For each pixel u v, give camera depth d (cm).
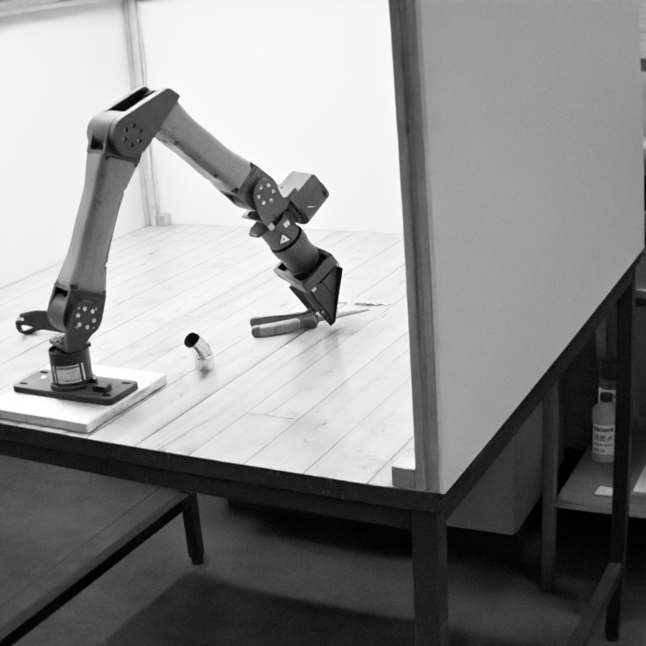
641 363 303.4
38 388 161.8
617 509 236.2
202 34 250.2
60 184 241.7
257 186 170.6
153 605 279.6
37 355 184.4
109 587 289.2
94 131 157.8
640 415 308.3
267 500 140.1
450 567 287.2
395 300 198.1
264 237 177.5
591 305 182.0
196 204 265.8
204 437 147.4
